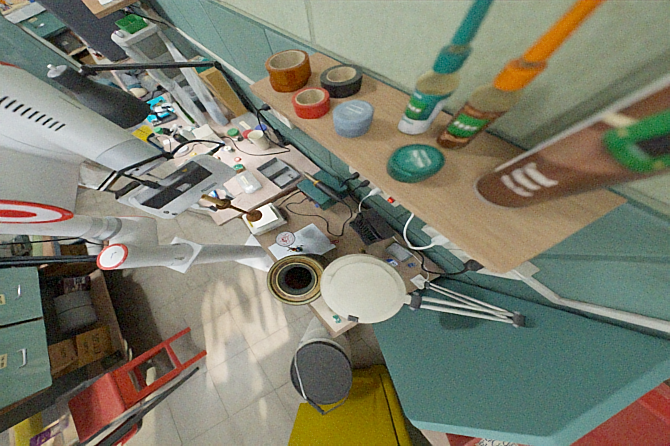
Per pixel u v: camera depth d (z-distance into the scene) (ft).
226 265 4.582
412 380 0.974
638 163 0.239
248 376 3.647
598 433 0.729
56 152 0.682
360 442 2.148
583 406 0.567
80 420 2.538
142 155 0.760
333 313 1.694
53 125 0.587
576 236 0.597
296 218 2.130
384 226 1.422
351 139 0.625
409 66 0.586
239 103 2.642
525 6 0.343
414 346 1.207
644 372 0.566
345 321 1.656
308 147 2.188
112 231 1.639
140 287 4.709
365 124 0.564
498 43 0.404
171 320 4.281
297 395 3.420
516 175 0.375
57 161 0.712
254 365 3.701
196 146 2.843
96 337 3.608
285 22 0.865
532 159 0.343
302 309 3.951
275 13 0.869
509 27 0.376
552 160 0.310
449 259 1.529
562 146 0.296
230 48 1.660
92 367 3.612
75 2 3.425
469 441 0.672
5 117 0.548
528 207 0.461
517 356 0.807
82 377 3.549
